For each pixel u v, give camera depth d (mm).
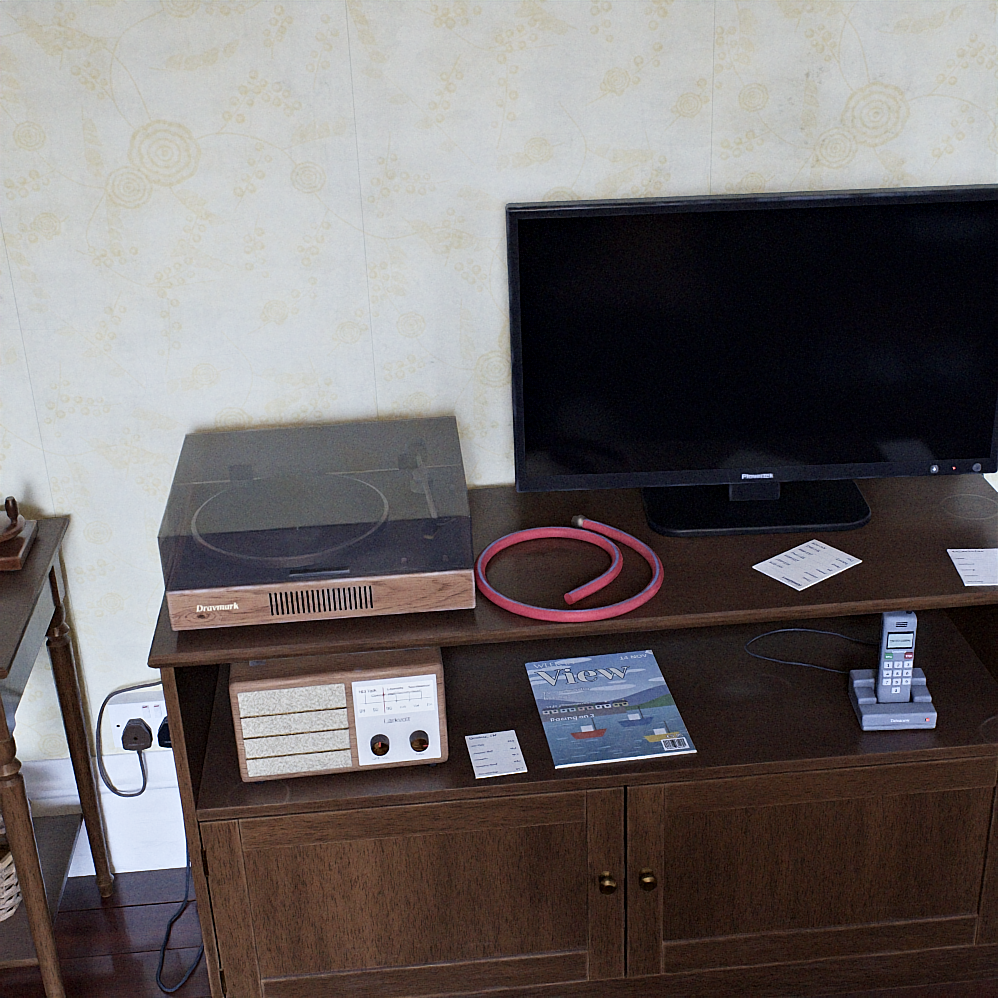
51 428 2313
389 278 2259
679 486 2327
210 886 2124
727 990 2304
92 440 2328
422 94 2146
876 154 2245
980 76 2208
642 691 2293
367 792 2091
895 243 2082
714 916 2243
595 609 1980
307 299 2262
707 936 2258
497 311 2297
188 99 2120
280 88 2125
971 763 2153
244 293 2249
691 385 2168
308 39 2100
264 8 2076
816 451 2217
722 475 2232
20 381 2276
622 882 2188
